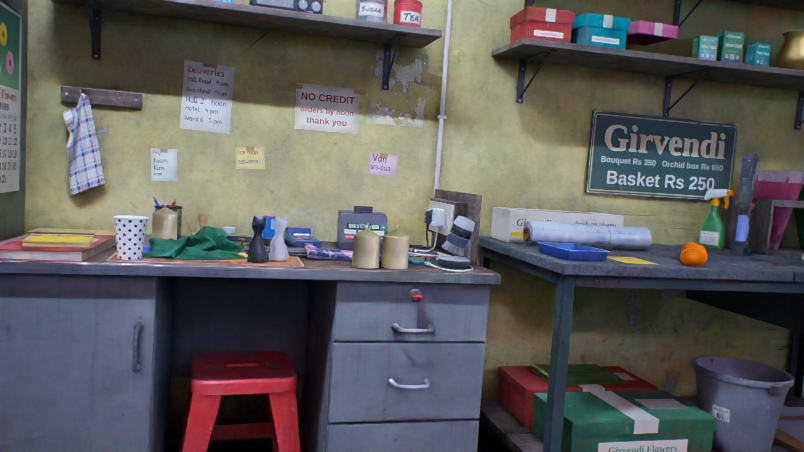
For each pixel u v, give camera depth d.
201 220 2.018
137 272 1.496
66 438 1.516
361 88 2.186
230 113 2.089
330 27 1.990
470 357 1.747
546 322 2.437
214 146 2.088
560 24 2.116
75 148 1.965
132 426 1.549
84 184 1.973
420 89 2.237
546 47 2.069
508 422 2.167
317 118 2.157
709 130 2.517
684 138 2.494
